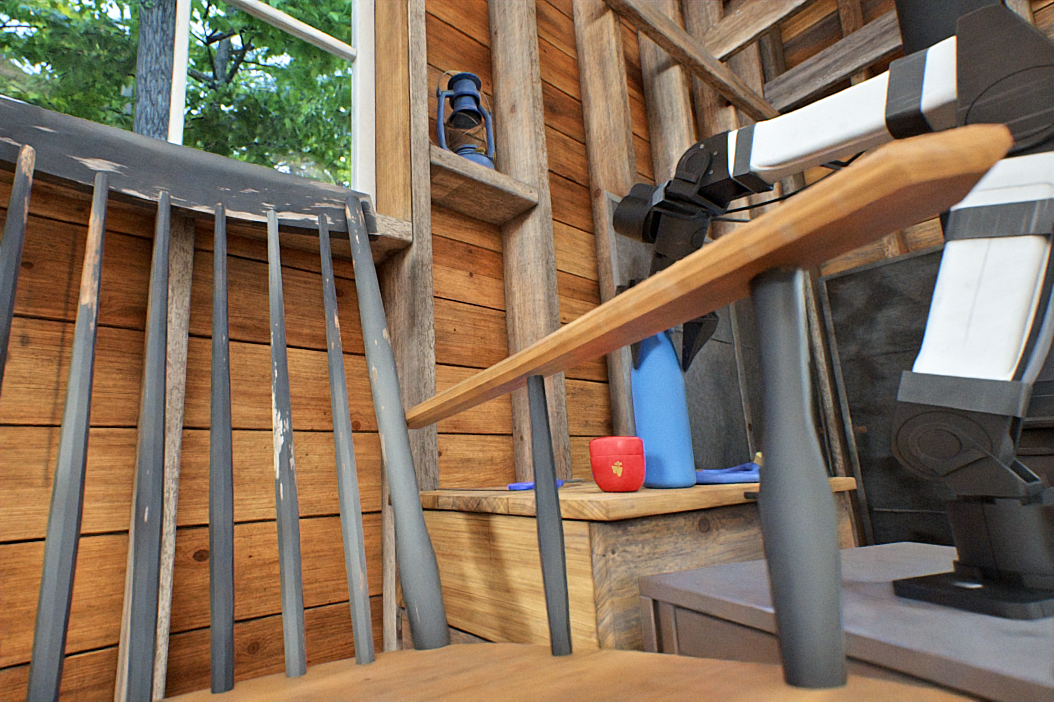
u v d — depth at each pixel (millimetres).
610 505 498
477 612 655
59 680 346
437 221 1268
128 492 799
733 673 254
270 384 958
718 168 586
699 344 680
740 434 1618
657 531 559
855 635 315
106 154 683
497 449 1254
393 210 1065
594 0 1727
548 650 371
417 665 381
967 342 420
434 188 1194
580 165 1671
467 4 1478
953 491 407
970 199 424
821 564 228
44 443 750
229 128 7538
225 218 710
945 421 420
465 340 1255
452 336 1233
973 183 217
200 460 866
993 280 412
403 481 538
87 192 656
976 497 412
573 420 1435
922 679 291
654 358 703
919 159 209
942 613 351
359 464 1035
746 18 1921
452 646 445
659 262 661
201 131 7412
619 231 713
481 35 1491
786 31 2486
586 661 320
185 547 833
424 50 1133
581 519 538
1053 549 380
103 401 800
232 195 755
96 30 6241
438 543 736
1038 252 398
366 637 431
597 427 1490
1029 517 386
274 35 6941
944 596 368
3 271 483
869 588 417
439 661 385
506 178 1222
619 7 1653
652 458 684
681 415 685
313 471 977
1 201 771
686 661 288
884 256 1987
